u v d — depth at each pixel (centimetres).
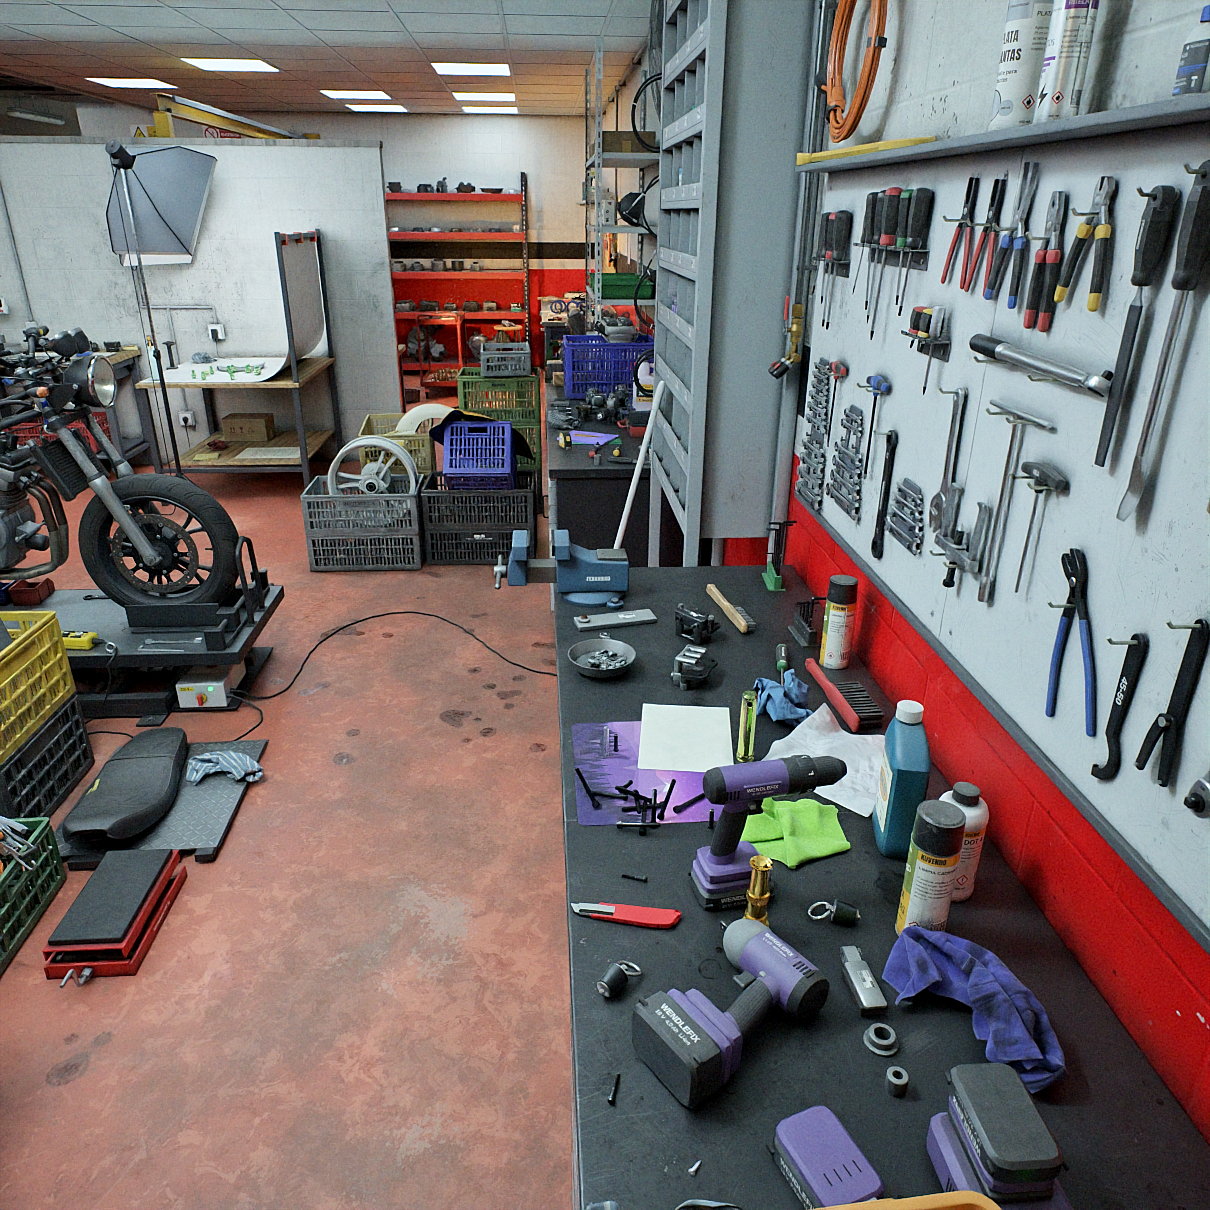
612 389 489.8
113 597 351.8
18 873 260.2
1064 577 121.6
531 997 225.0
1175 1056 105.0
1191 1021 102.3
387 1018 218.9
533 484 493.0
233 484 643.1
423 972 232.2
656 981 120.0
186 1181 181.8
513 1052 210.3
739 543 334.1
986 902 134.2
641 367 444.2
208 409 675.4
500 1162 185.9
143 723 341.3
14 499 334.9
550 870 268.4
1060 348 121.4
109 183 616.4
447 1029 216.0
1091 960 121.0
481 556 497.8
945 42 158.3
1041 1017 109.6
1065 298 120.0
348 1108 196.9
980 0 145.6
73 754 305.3
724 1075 103.8
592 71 700.8
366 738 334.9
